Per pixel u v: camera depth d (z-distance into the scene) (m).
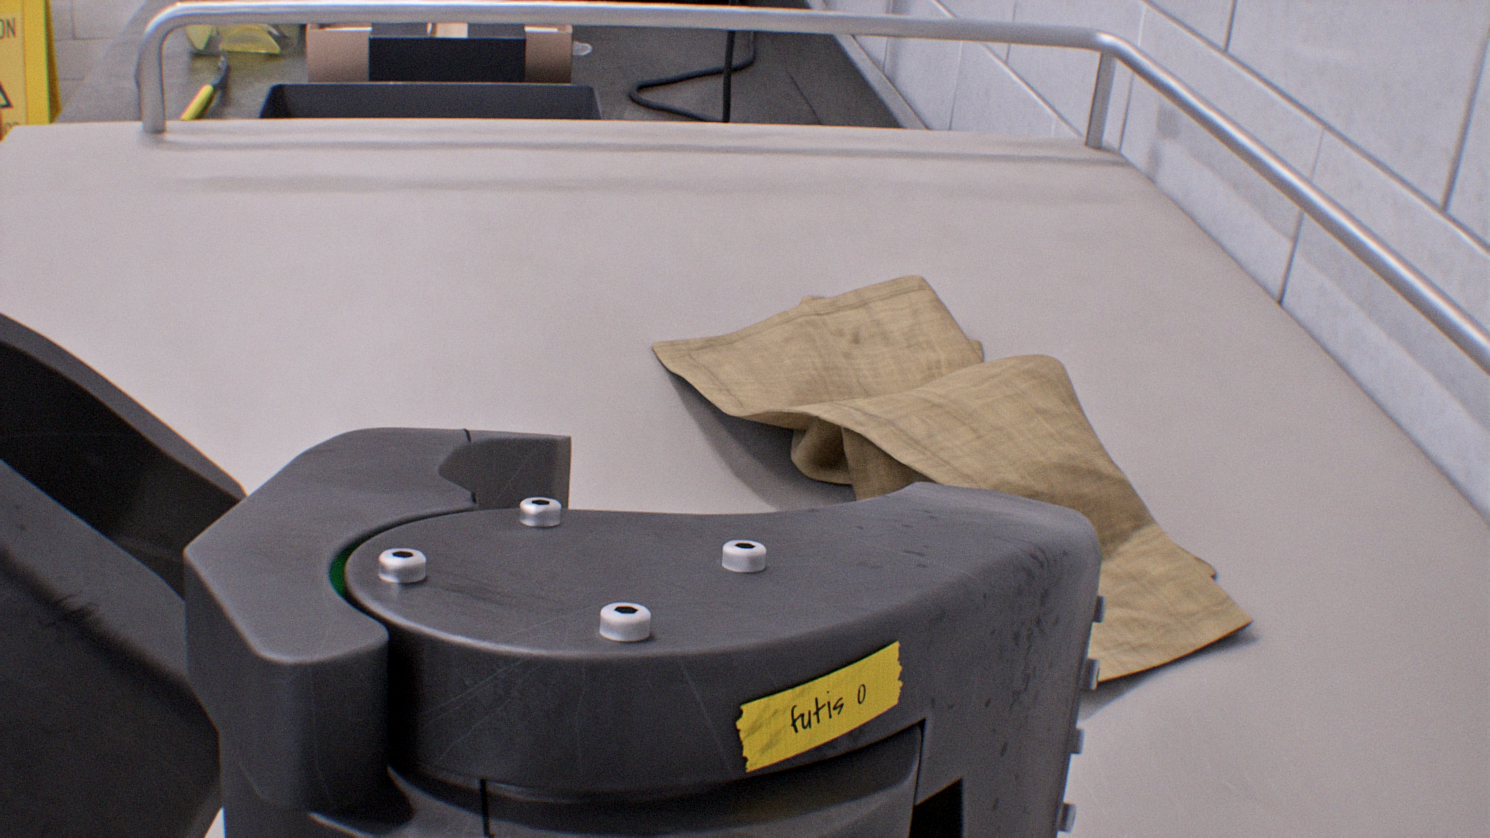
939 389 0.458
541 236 0.632
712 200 0.681
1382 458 0.521
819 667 0.127
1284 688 0.401
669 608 0.130
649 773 0.122
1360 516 0.484
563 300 0.580
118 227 0.612
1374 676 0.408
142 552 0.276
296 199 0.650
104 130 0.715
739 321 0.575
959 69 1.127
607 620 0.122
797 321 0.554
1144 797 0.360
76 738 0.199
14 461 0.264
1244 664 0.410
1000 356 0.567
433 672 0.121
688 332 0.564
